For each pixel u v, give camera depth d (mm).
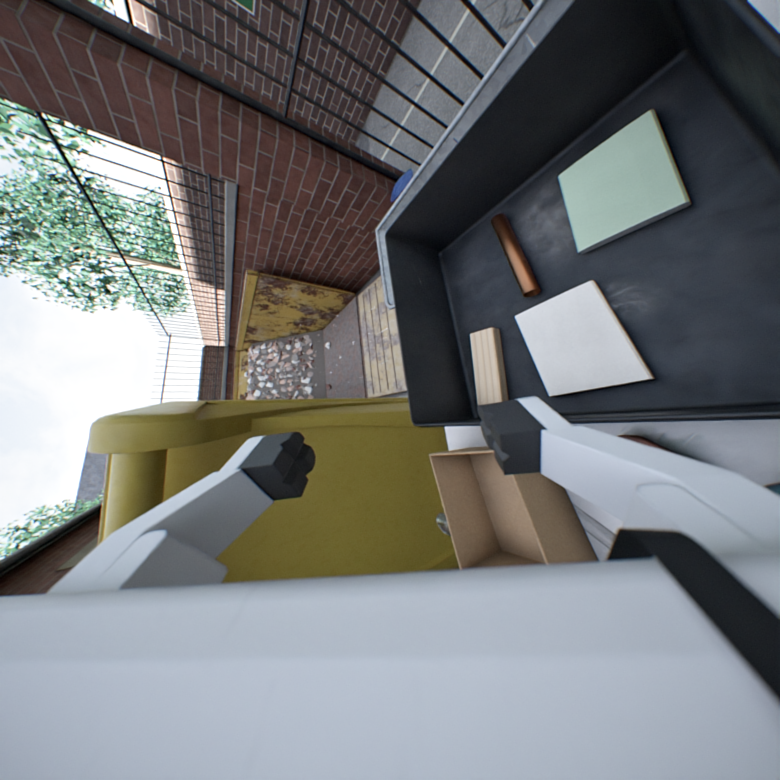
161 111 1053
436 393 413
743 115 217
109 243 7783
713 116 235
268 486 67
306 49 2204
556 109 294
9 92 965
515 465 60
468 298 467
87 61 900
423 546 853
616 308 287
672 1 218
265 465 62
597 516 296
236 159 1259
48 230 7356
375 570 753
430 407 397
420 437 883
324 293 2424
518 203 394
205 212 3764
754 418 135
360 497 746
